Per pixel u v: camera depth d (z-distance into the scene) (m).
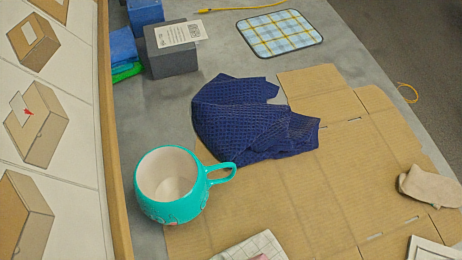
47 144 0.196
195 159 0.495
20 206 0.155
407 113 0.696
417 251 0.499
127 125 0.664
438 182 0.581
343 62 0.785
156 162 0.536
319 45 0.820
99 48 0.308
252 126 0.614
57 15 0.274
